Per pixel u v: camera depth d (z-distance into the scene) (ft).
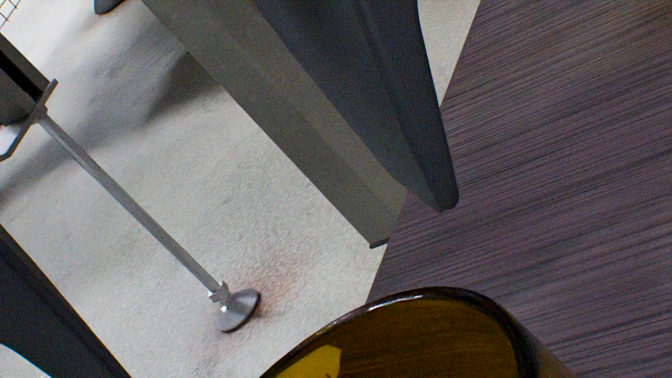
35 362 0.507
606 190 1.278
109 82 10.282
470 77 1.603
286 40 0.607
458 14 7.188
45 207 9.318
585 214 1.274
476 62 1.618
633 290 1.157
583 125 1.378
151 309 7.175
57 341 0.507
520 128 1.453
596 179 1.300
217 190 7.660
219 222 7.358
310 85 5.246
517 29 1.608
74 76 10.984
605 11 1.504
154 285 7.351
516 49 1.576
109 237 8.217
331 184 5.366
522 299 1.248
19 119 5.917
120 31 11.003
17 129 5.834
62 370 0.514
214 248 7.182
